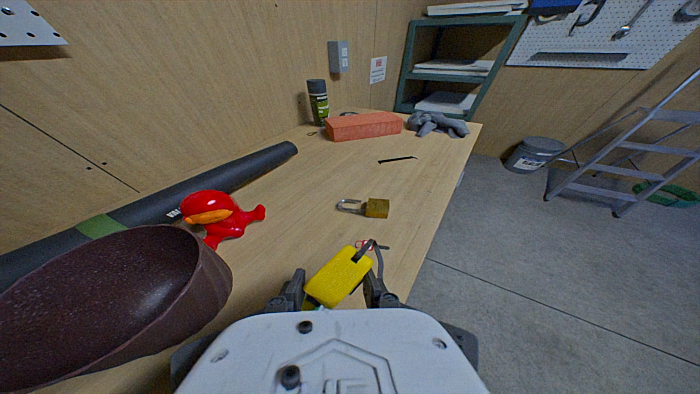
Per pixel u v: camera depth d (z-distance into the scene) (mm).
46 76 299
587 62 1321
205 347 92
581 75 1393
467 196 1613
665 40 1129
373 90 1156
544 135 1765
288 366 62
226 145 580
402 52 1234
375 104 1264
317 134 711
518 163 1797
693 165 1474
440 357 69
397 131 690
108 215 285
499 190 1668
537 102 1615
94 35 316
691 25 1060
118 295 234
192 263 285
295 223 372
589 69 1355
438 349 73
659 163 1553
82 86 329
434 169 512
